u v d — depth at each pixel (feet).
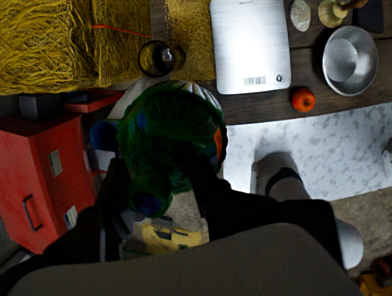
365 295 2.831
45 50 1.040
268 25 1.561
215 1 1.653
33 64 1.067
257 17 1.581
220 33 1.639
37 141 1.827
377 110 1.712
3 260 1.698
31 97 2.303
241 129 2.054
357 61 1.420
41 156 1.829
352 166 1.743
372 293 2.461
